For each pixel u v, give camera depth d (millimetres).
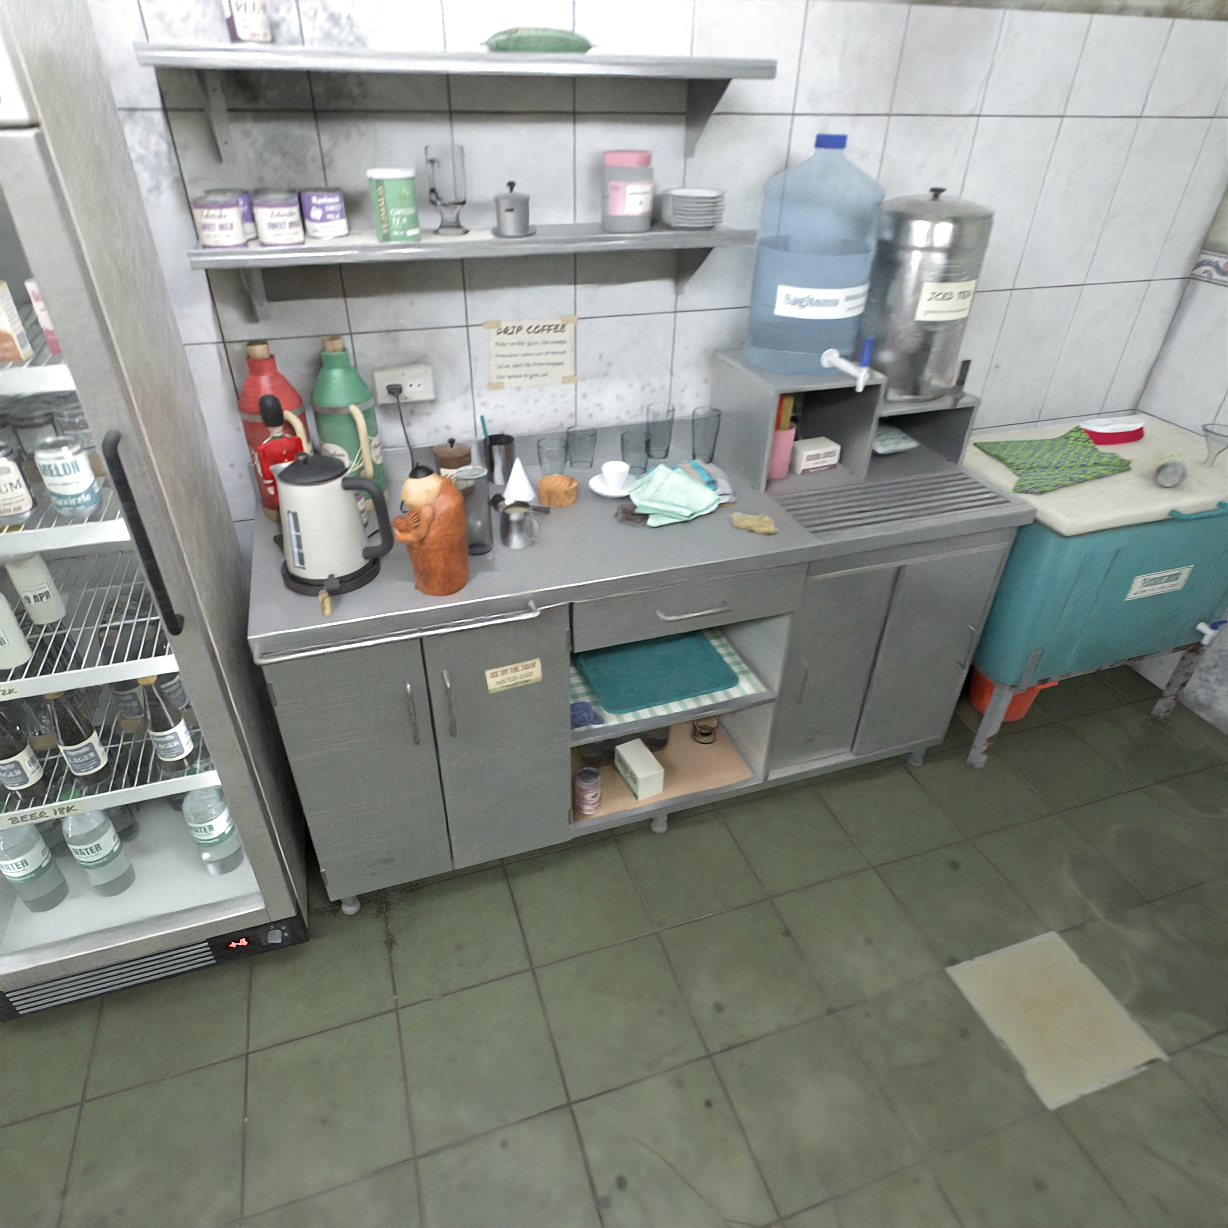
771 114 1715
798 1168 1464
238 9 1265
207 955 1701
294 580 1477
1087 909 1935
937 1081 1596
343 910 1885
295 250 1357
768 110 1707
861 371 1641
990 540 1867
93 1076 1575
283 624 1384
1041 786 2271
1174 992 1762
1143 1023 1702
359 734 1551
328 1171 1447
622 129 1635
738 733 2188
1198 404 2375
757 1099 1561
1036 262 2137
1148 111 1999
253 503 1810
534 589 1493
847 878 1998
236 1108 1531
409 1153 1474
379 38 1427
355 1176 1441
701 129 1603
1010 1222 1400
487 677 1575
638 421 2006
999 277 2125
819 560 1724
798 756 2124
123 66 1337
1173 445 2225
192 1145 1477
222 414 1685
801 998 1735
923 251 1708
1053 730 2469
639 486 1809
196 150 1430
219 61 1191
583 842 2077
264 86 1411
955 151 1893
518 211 1512
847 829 2128
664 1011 1706
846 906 1930
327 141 1485
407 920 1877
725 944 1839
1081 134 1974
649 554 1610
